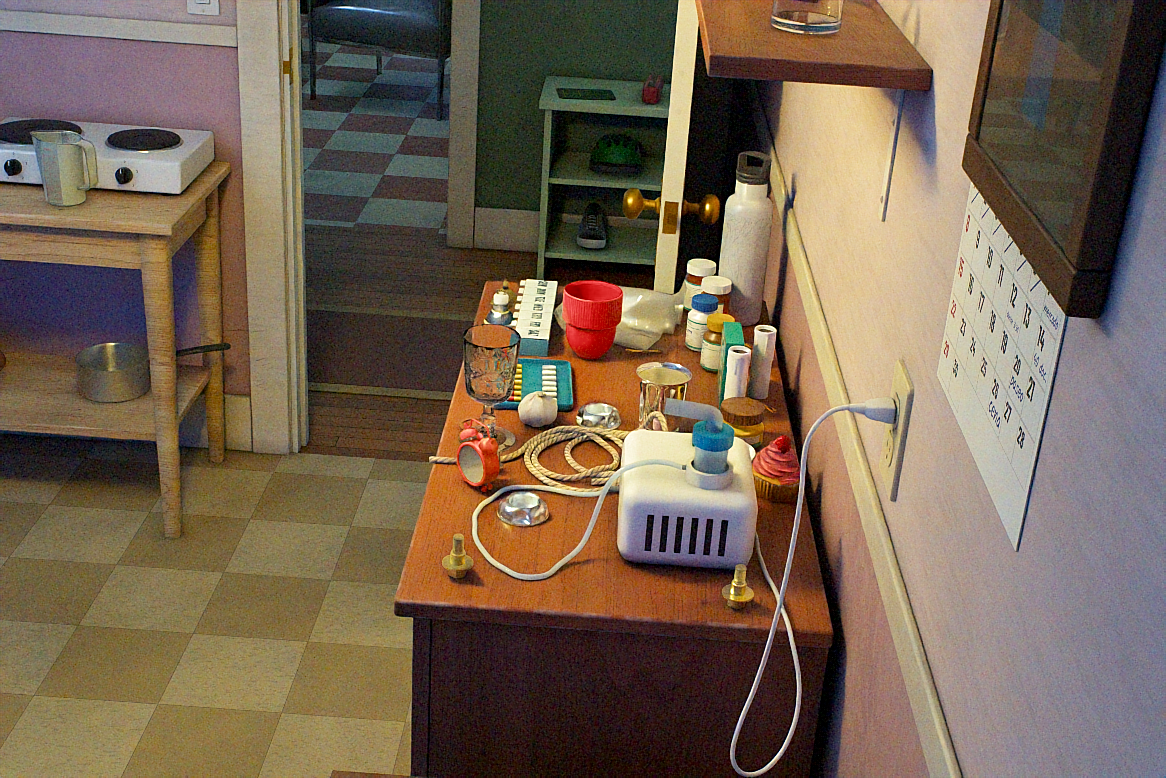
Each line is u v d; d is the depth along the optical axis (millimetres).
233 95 3277
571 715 1598
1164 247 735
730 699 1581
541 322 2167
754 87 2983
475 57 4826
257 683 2785
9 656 2816
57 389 3318
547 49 4823
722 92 3214
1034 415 925
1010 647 948
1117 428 782
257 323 3484
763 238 2222
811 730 1593
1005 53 996
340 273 4801
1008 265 1010
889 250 1451
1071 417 859
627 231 4998
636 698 1585
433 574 1574
